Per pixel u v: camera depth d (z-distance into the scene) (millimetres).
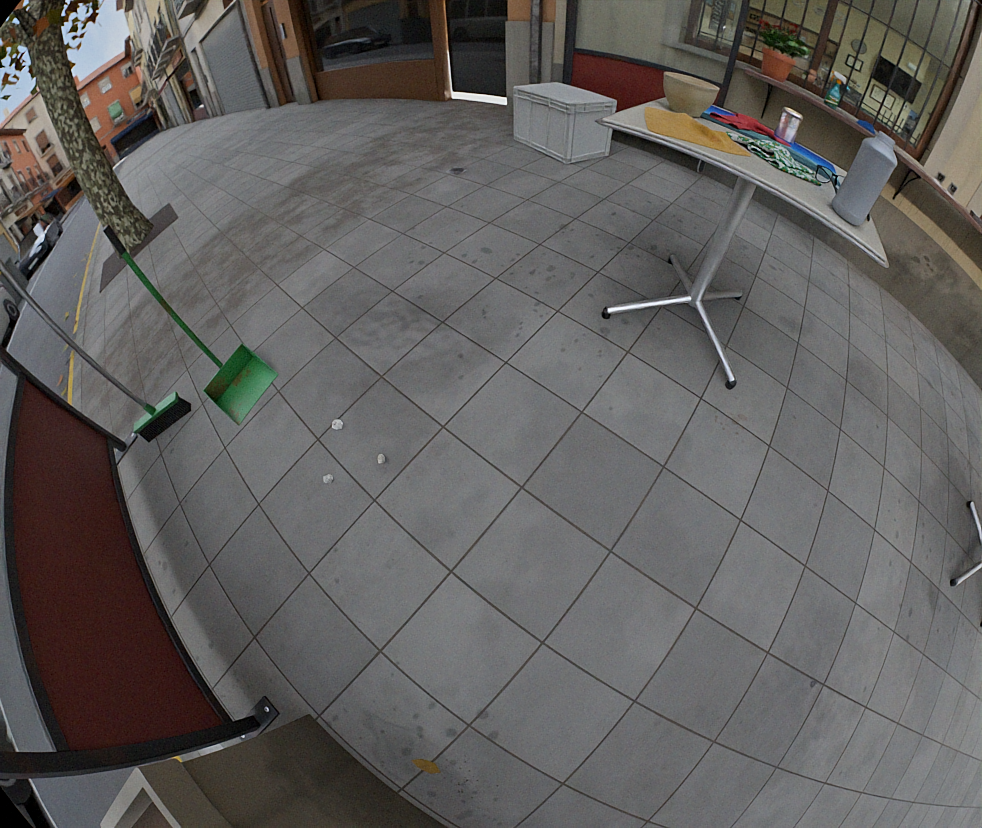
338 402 1109
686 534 911
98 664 262
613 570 871
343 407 1100
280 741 458
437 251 1481
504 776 591
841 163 1284
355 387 1137
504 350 1209
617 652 763
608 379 1157
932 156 763
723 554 877
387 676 720
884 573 779
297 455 1013
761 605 794
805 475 983
